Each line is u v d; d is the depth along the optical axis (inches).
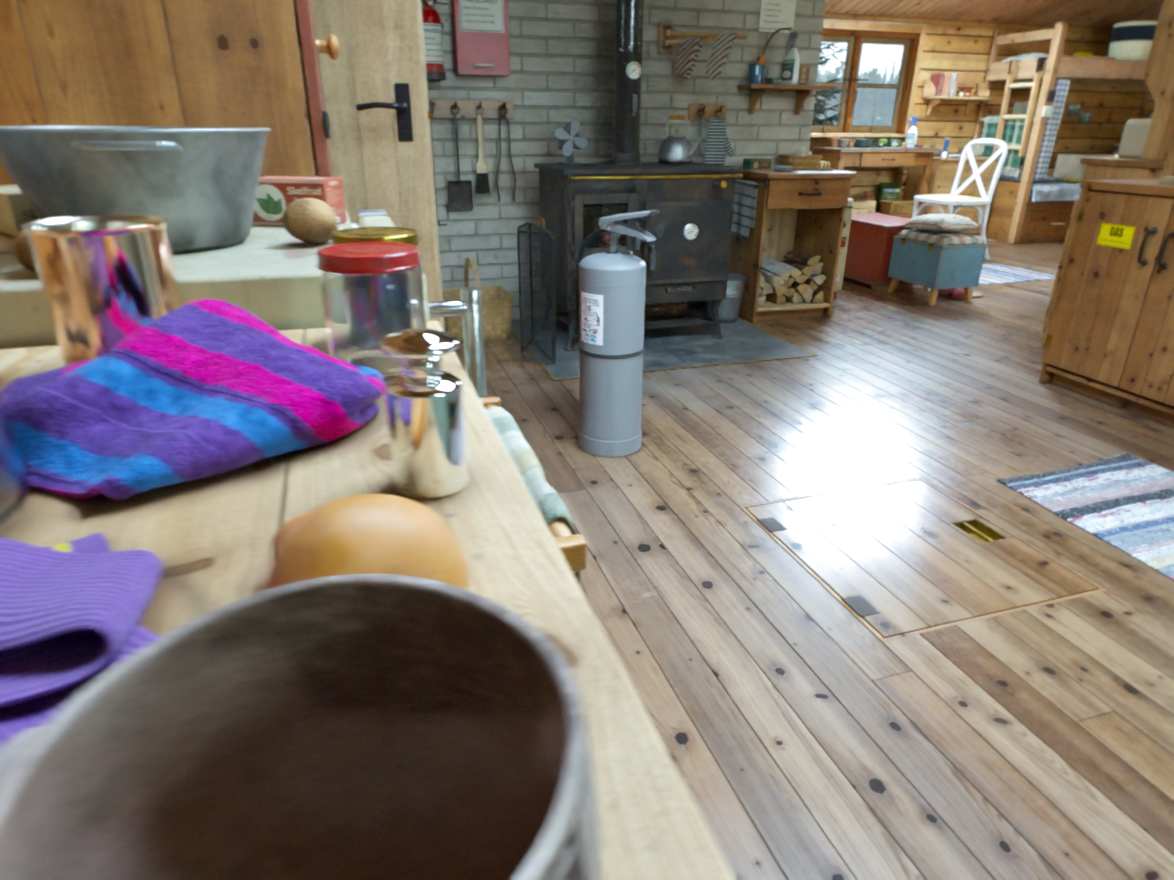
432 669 7.71
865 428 102.98
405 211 86.96
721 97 152.88
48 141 27.42
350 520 9.36
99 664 9.89
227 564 13.16
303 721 7.89
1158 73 116.04
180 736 7.04
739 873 41.71
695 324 143.14
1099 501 83.06
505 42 133.88
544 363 129.00
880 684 55.90
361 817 8.00
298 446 17.28
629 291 85.87
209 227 31.60
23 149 27.83
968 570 70.31
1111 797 46.65
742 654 58.92
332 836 7.84
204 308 18.71
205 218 31.25
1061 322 116.00
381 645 7.63
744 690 55.18
